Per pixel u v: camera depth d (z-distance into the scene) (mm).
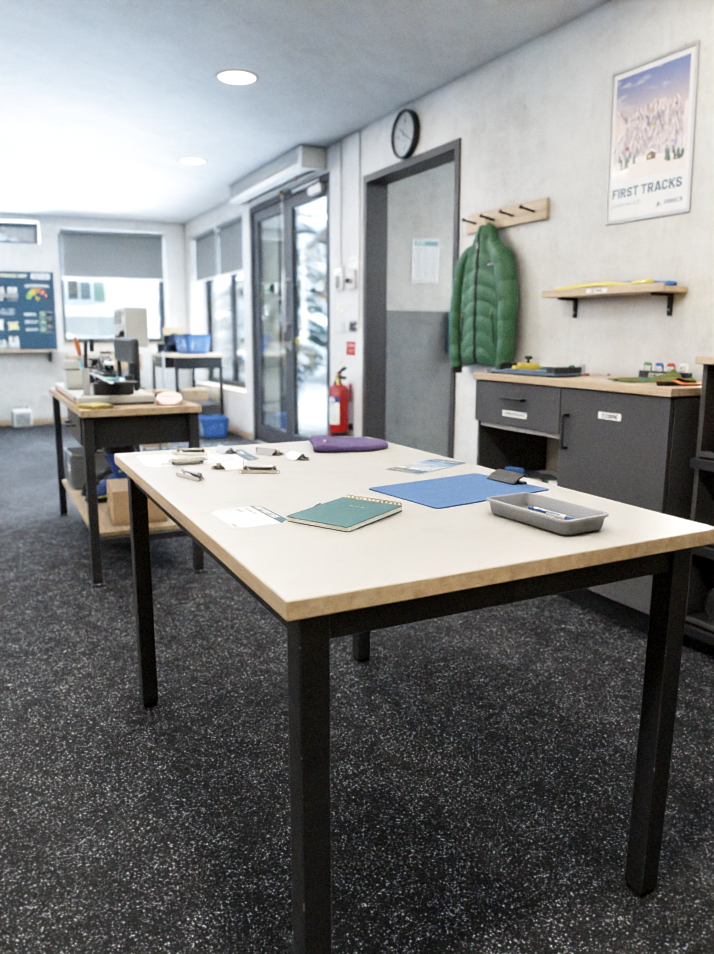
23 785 1760
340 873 1479
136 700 2190
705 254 2786
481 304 3850
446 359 5803
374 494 1539
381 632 2710
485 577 1056
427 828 1619
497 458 3511
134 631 2705
